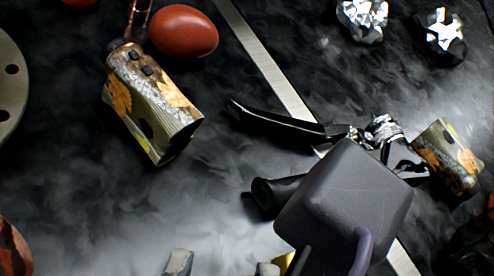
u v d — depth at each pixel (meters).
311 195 0.094
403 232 0.468
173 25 0.427
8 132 0.301
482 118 0.687
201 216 0.380
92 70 0.420
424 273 0.446
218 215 0.387
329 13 0.666
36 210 0.322
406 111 0.601
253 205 0.409
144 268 0.333
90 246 0.325
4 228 0.244
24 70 0.336
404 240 0.461
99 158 0.370
